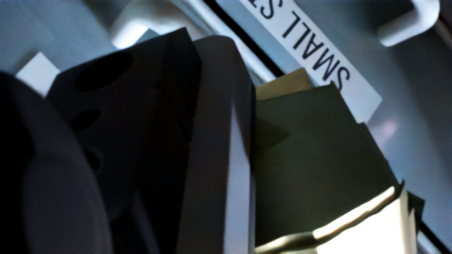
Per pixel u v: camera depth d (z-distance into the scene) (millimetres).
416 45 269
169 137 51
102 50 280
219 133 56
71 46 286
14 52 371
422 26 215
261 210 64
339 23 292
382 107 320
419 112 303
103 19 255
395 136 332
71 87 60
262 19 213
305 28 220
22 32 333
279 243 59
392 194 62
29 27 295
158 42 60
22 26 326
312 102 81
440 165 324
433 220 290
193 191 51
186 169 53
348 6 279
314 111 79
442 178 312
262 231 61
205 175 52
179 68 60
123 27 174
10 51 372
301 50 218
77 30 281
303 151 71
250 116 65
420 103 298
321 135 74
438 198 301
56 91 60
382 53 288
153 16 161
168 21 160
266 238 60
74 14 270
